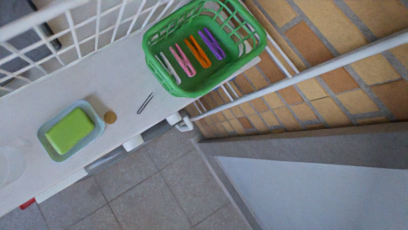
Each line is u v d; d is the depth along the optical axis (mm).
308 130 593
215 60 499
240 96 819
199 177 1249
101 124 467
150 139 648
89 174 669
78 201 1219
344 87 487
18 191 440
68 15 272
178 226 1193
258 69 681
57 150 430
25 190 440
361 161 467
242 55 458
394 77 404
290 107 642
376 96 446
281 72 612
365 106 470
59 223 1194
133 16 395
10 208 433
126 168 1258
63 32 311
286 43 557
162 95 484
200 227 1192
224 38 504
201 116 995
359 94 468
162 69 403
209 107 1070
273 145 689
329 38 464
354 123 510
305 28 496
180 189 1235
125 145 520
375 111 460
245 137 851
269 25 571
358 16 405
